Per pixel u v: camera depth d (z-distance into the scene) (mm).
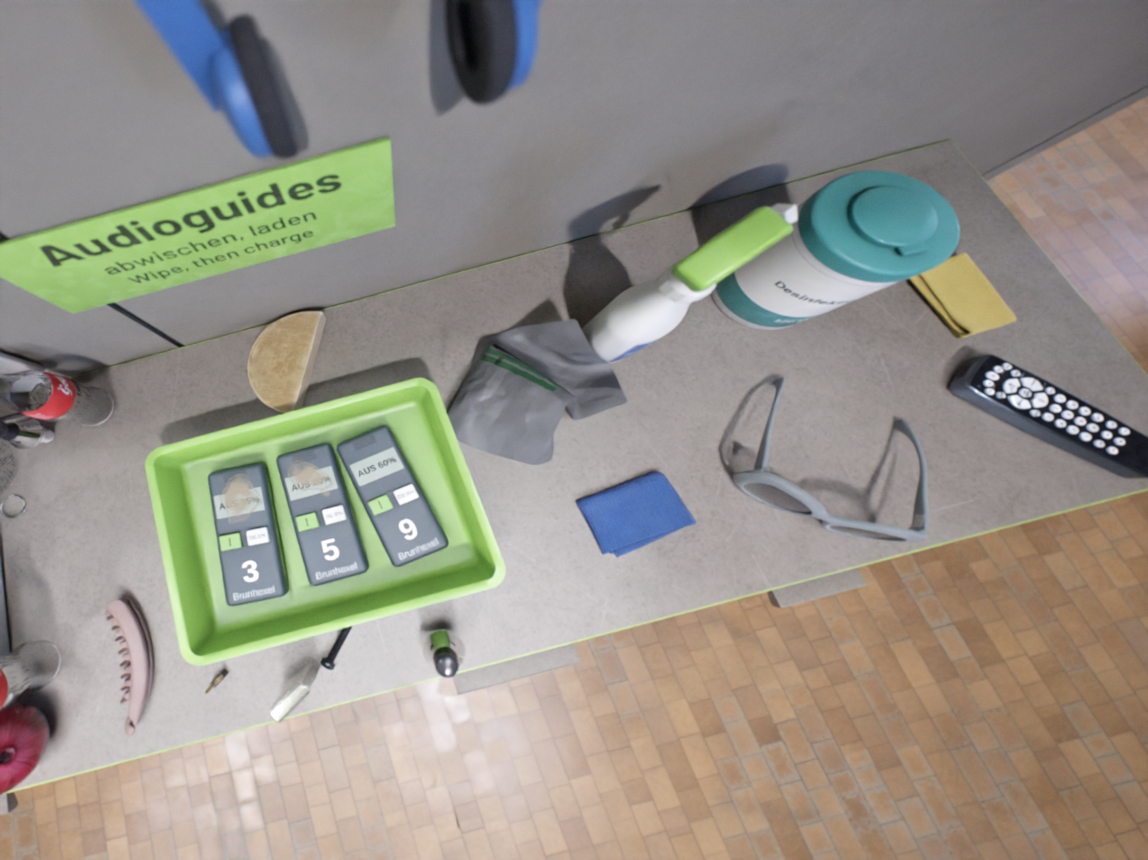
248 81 192
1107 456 483
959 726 1165
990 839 1105
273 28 251
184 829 1232
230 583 512
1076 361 529
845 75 423
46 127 272
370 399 532
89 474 582
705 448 535
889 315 558
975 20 396
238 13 239
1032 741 1146
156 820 1241
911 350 546
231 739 1277
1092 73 543
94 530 563
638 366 565
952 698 1180
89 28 228
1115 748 1131
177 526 527
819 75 413
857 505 508
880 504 507
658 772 1187
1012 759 1140
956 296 546
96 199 335
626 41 321
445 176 414
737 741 1191
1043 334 539
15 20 217
